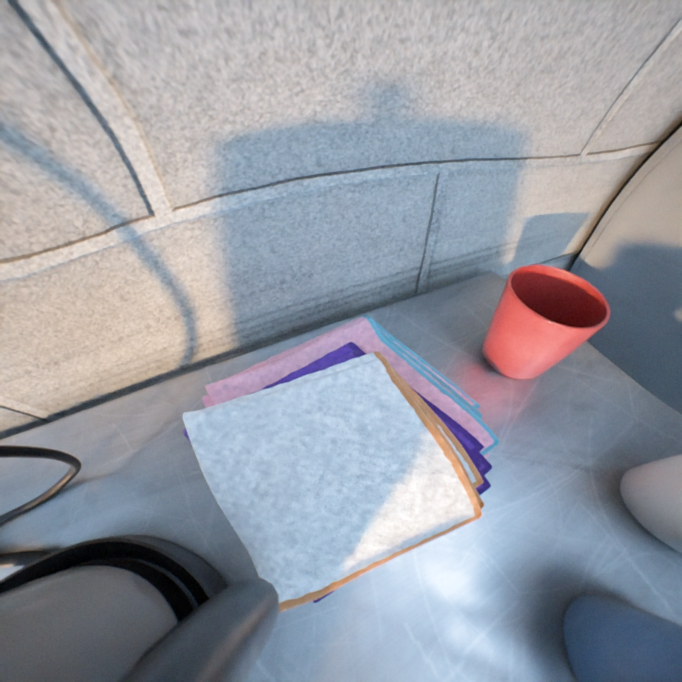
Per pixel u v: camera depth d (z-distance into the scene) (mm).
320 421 205
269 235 212
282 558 150
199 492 194
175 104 118
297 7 111
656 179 319
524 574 152
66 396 232
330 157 179
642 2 179
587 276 470
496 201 282
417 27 133
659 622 117
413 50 139
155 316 220
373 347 268
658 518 154
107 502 183
